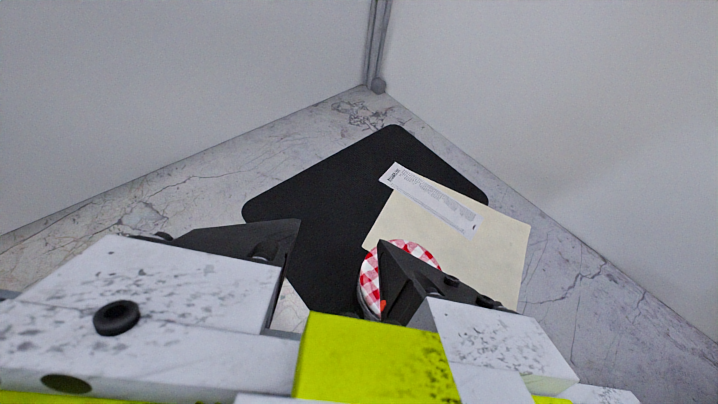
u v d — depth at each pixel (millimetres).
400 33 526
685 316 408
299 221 128
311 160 504
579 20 322
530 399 58
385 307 107
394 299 100
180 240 70
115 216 400
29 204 363
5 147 308
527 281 417
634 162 355
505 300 396
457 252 429
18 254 356
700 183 318
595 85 343
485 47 420
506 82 424
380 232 431
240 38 395
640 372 362
